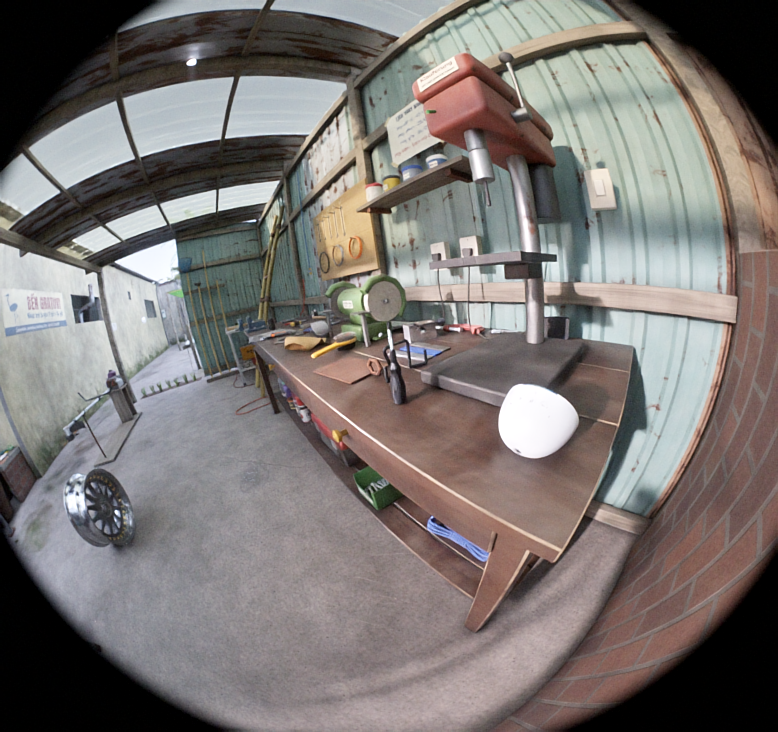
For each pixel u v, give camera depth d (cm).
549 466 23.7
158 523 82.3
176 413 231.7
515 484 22.6
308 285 239.3
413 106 76.9
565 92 38.3
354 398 49.0
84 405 206.6
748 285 16.6
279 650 34.7
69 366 184.7
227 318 370.9
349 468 115.1
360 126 107.5
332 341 103.1
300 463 148.0
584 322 67.0
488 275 89.6
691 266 34.6
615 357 47.3
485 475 24.9
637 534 54.3
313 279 225.4
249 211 336.3
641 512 54.1
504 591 26.1
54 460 93.2
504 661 27.9
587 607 36.5
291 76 88.8
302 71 80.3
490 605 30.3
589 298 59.6
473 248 82.0
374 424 38.9
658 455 50.6
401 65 73.3
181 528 84.2
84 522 37.9
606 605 32.4
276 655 32.1
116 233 171.0
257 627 42.6
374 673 29.7
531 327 56.4
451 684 23.1
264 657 29.8
